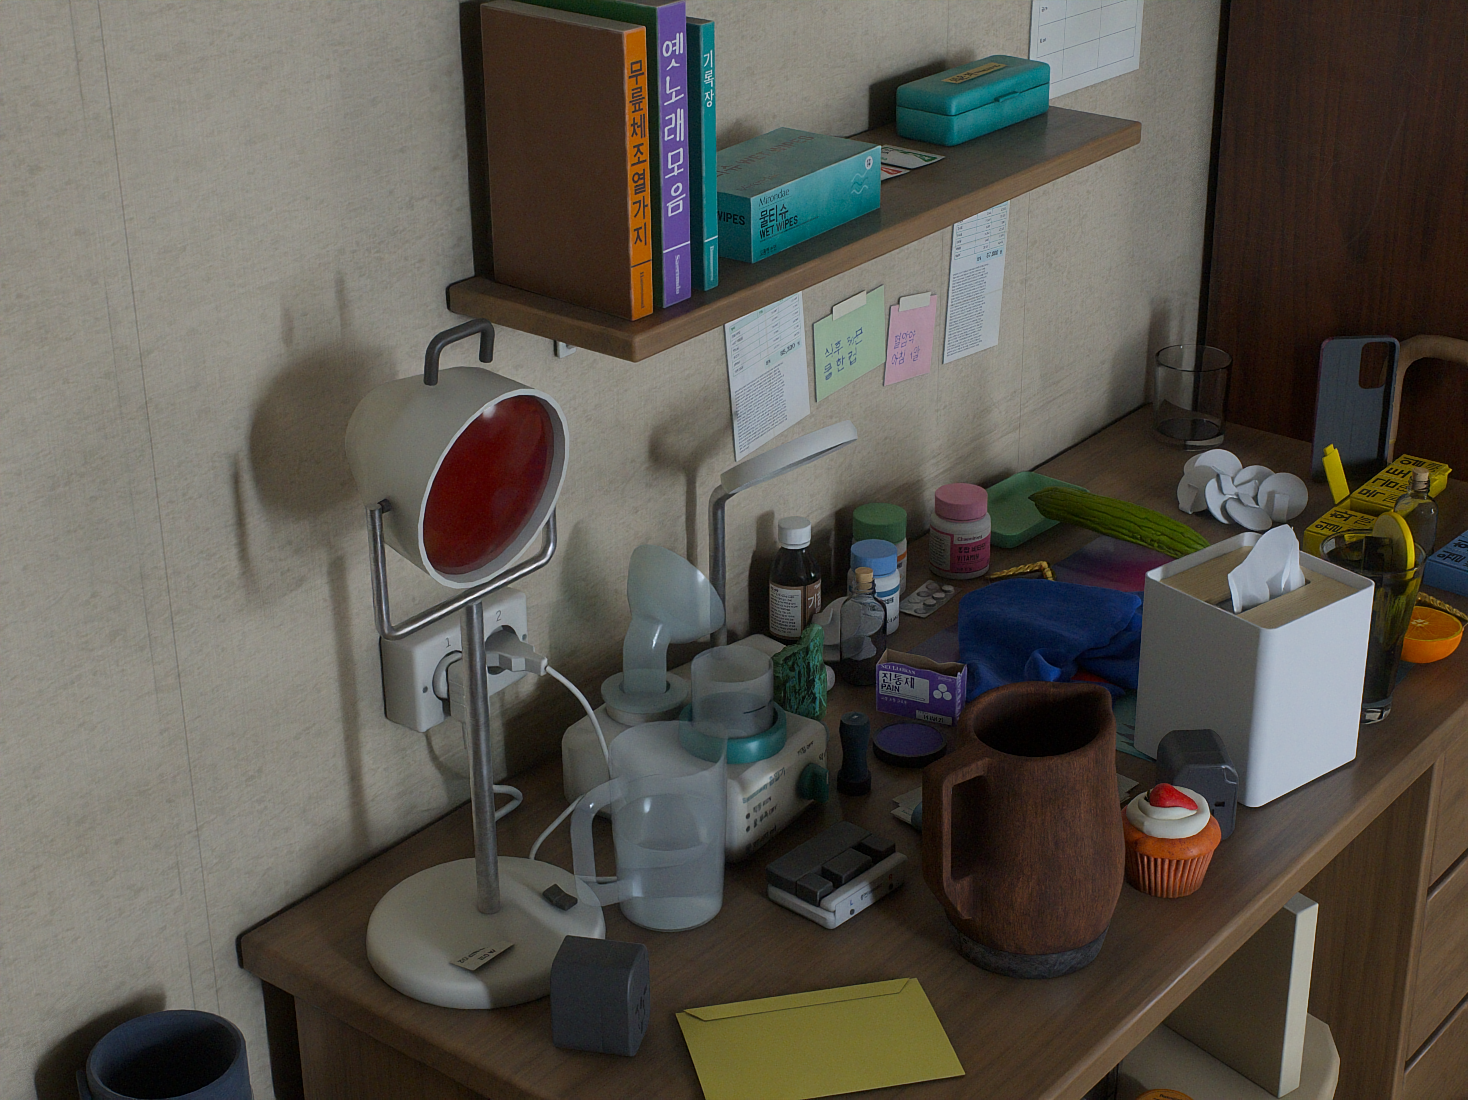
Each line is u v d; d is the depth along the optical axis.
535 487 1.608
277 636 1.709
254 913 1.763
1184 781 1.824
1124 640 2.089
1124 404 2.631
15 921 1.587
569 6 1.660
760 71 1.978
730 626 2.148
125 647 1.601
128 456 1.562
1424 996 2.247
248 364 1.623
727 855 1.814
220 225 1.573
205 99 1.537
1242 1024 2.071
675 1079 1.593
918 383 2.290
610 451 1.951
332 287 1.665
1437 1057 2.329
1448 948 2.268
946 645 2.144
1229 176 2.626
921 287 2.252
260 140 1.581
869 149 1.877
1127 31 2.426
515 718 1.943
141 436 1.566
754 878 1.810
